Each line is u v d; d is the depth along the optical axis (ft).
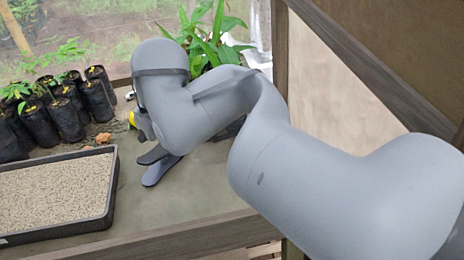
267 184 0.839
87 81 3.289
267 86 1.170
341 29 2.449
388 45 1.950
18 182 2.743
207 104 1.301
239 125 3.068
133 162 3.031
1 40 12.129
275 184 0.819
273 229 2.494
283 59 4.397
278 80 4.598
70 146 3.291
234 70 1.356
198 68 2.826
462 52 1.420
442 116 1.607
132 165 3.002
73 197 2.560
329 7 2.617
